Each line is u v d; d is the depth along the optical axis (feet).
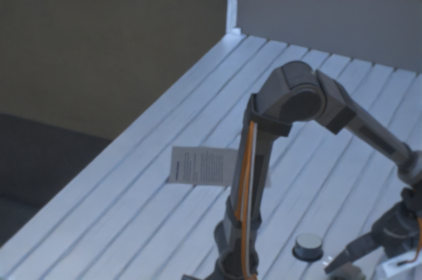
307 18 8.195
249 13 8.400
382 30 7.963
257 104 4.548
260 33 8.447
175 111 7.245
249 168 4.350
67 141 10.428
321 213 6.169
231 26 8.457
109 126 10.126
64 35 9.805
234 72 7.851
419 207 4.851
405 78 7.901
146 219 6.031
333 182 6.491
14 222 10.801
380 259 5.794
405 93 7.693
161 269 5.649
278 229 5.999
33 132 10.558
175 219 6.044
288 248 5.834
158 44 9.420
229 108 7.327
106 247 5.791
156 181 6.409
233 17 8.409
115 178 6.418
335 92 4.492
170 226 5.978
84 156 10.433
